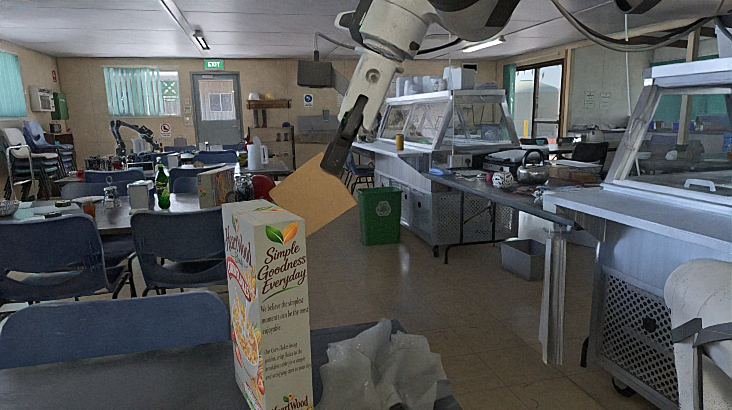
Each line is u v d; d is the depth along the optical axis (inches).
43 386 31.76
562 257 76.69
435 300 117.75
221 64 350.92
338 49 319.72
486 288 125.00
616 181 71.64
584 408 73.90
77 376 32.91
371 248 164.62
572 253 153.83
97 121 340.07
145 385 31.62
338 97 378.61
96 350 38.09
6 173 250.98
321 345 36.58
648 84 71.73
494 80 408.44
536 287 124.93
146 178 145.35
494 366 86.66
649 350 69.88
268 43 286.99
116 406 29.37
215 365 33.97
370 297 120.59
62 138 314.52
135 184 89.42
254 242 23.54
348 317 108.98
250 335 26.57
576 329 100.54
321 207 27.21
